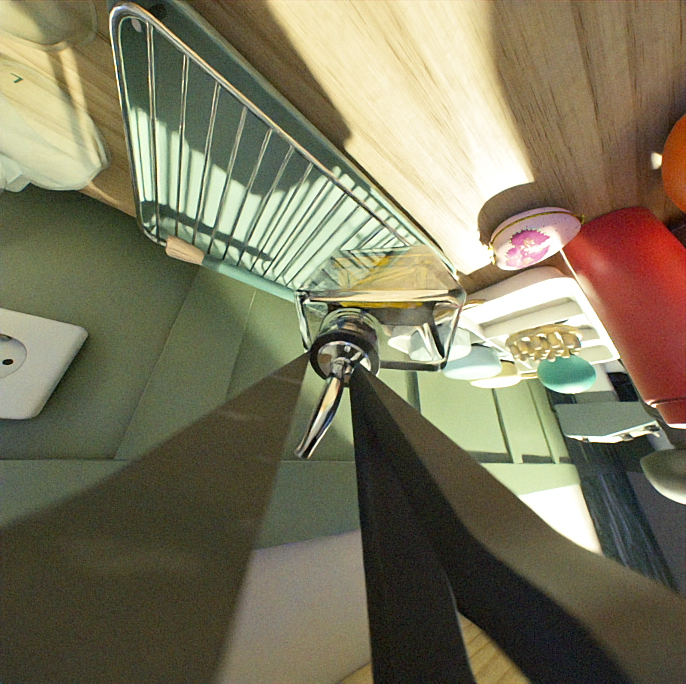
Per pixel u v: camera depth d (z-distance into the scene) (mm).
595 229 183
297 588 239
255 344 299
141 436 198
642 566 1629
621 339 160
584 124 134
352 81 126
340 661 242
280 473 257
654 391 142
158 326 239
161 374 220
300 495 262
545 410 1077
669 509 2403
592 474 1566
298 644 225
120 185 194
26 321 172
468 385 652
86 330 205
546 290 269
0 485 149
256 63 122
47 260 204
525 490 635
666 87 118
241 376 275
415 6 102
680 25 101
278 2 104
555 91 123
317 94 132
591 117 131
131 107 132
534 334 315
